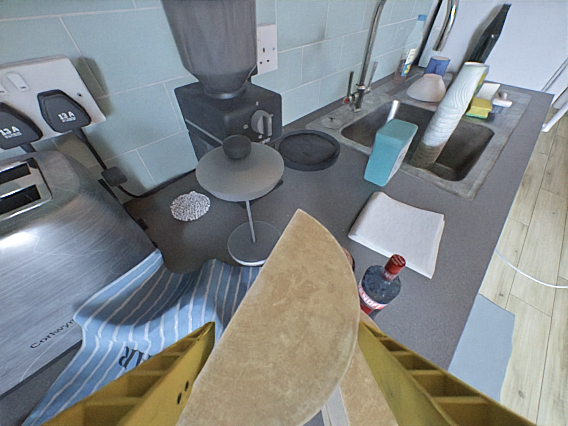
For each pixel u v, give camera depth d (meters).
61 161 0.260
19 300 0.215
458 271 0.375
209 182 0.230
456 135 0.784
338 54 0.730
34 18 0.278
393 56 1.010
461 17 0.990
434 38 1.089
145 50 0.372
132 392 0.080
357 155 0.607
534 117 0.769
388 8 0.795
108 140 0.400
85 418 0.066
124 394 0.078
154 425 0.071
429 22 1.115
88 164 0.397
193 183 0.525
